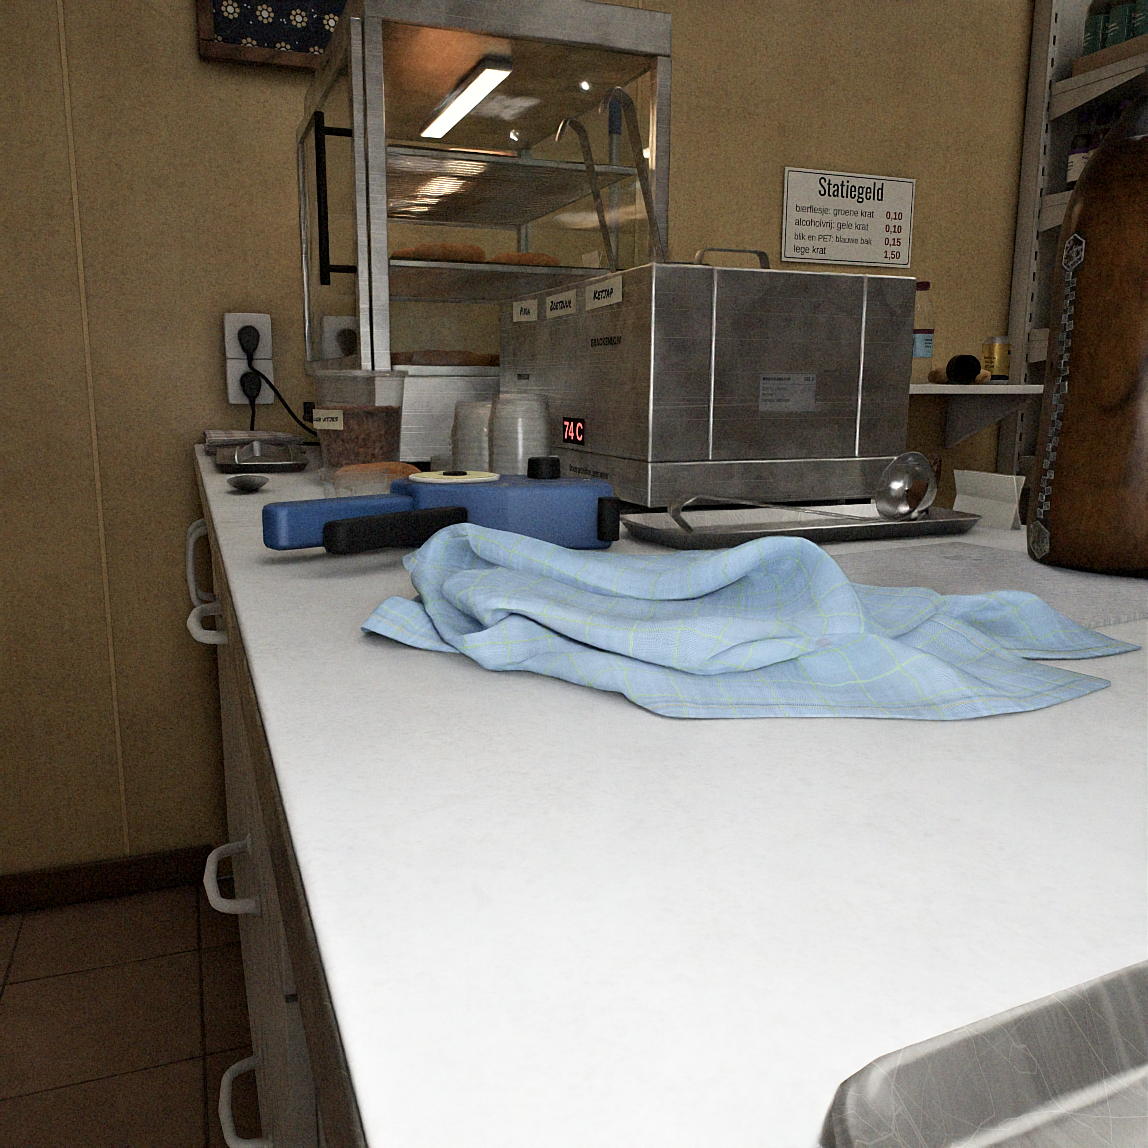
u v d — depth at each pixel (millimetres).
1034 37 2447
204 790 2041
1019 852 253
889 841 259
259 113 1868
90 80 1761
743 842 258
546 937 213
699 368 853
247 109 1859
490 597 411
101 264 1815
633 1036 181
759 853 252
